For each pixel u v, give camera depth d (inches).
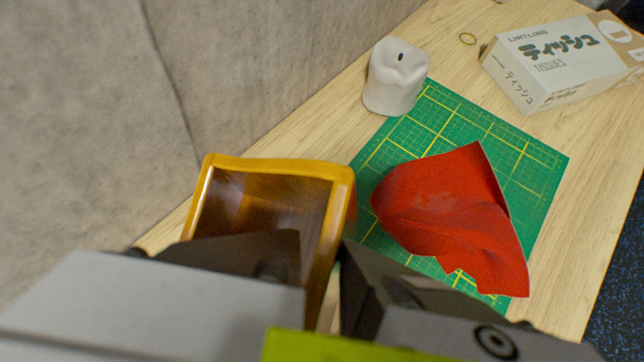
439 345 2.39
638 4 77.31
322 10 14.28
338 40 17.08
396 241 13.92
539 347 2.59
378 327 2.76
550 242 15.62
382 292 3.10
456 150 16.98
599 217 16.56
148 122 10.48
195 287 2.37
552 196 16.70
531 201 16.44
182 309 2.18
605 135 19.26
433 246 14.15
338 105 18.27
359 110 18.25
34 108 7.58
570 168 17.84
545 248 15.45
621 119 20.03
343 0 15.11
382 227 14.46
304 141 16.91
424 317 2.61
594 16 21.39
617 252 47.18
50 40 7.01
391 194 15.08
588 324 41.93
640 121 20.11
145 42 8.74
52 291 2.09
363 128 17.69
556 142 18.62
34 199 8.99
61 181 9.31
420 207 15.40
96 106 8.75
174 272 2.46
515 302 14.11
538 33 19.92
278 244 4.03
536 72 18.22
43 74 7.30
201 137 13.06
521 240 15.37
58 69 7.48
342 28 16.63
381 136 17.39
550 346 2.63
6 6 6.13
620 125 19.78
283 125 17.25
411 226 15.07
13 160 7.92
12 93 7.05
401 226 15.01
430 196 15.91
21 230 9.26
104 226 11.81
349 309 3.83
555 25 20.49
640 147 19.10
